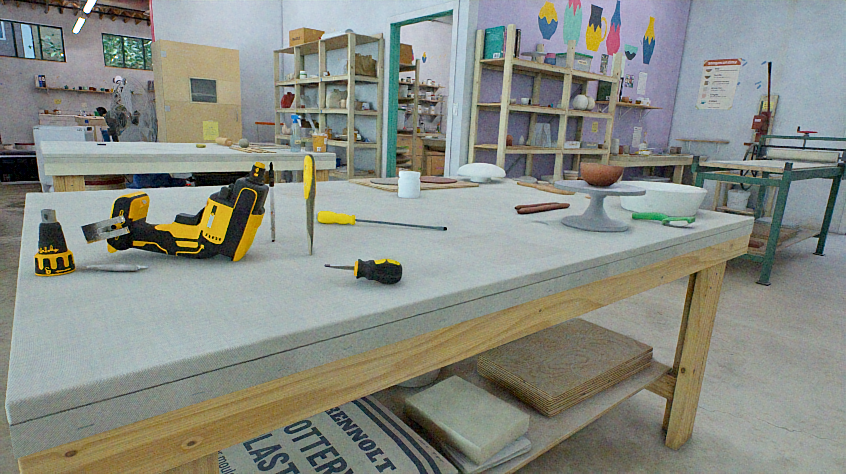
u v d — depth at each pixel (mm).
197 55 5993
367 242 936
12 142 11840
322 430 1044
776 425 1752
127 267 690
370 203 1394
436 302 658
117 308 566
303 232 994
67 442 408
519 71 4659
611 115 5123
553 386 1354
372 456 975
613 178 1153
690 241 1188
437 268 786
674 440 1579
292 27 6889
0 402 1670
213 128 6288
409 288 683
